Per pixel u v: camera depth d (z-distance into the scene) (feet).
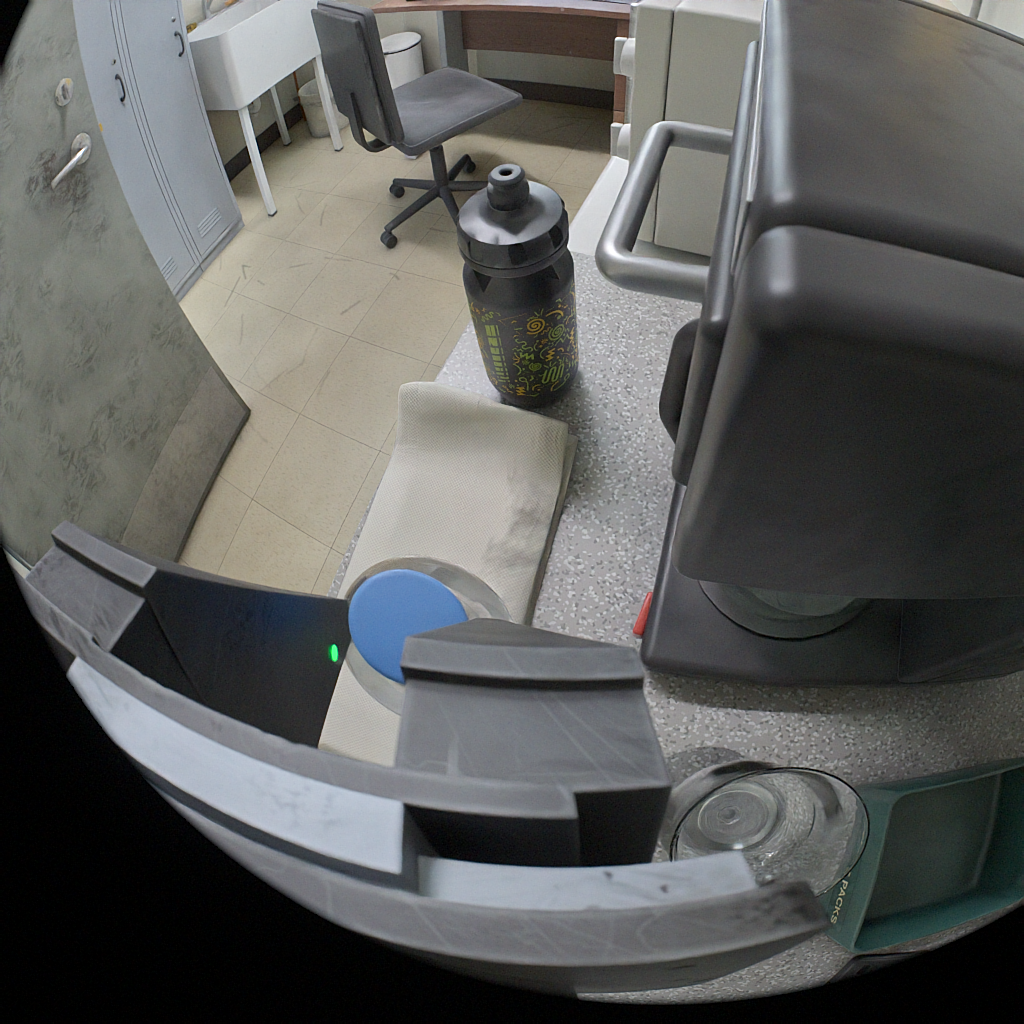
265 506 3.626
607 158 7.372
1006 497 0.238
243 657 0.177
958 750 0.778
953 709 0.861
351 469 4.041
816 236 0.206
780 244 0.203
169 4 3.375
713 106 1.512
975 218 0.227
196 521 3.319
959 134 0.288
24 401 1.380
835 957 0.352
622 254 0.441
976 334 0.179
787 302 0.185
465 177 6.914
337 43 4.030
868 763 0.791
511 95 5.441
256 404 4.295
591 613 1.044
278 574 3.245
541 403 1.350
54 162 1.516
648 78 1.499
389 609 0.318
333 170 6.978
